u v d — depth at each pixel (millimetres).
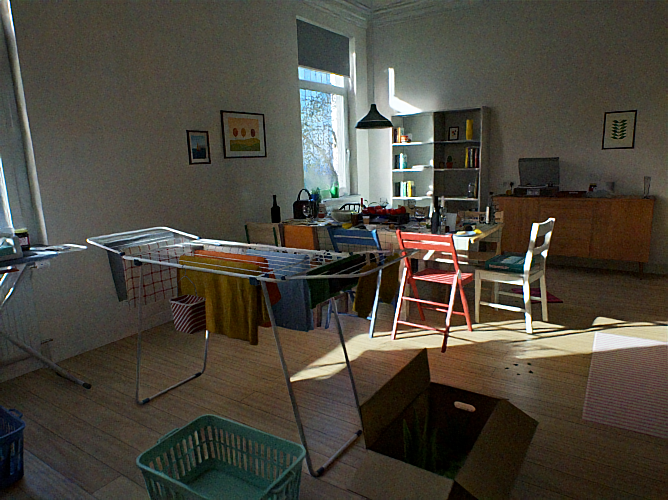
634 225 4703
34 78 3034
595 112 5083
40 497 1942
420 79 6108
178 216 4065
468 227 3596
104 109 3439
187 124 4066
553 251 5175
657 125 4799
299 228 3726
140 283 2378
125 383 2932
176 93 3947
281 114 5088
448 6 5699
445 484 1470
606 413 2400
